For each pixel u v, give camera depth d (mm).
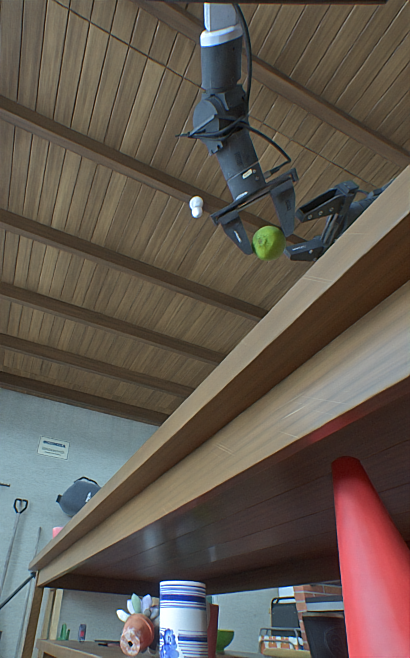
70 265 2624
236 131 584
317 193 2109
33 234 2277
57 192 2187
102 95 1775
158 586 1840
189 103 1784
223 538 949
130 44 1621
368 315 280
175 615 556
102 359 3514
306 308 284
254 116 1814
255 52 1621
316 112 1678
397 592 315
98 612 3217
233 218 616
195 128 561
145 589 1808
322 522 781
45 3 1534
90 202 2226
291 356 331
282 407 350
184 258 2528
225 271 2598
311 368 326
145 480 616
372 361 267
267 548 1029
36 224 2334
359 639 317
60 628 3044
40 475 3677
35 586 1618
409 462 507
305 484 597
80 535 1003
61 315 2859
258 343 335
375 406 270
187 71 1684
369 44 1589
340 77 1679
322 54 1619
